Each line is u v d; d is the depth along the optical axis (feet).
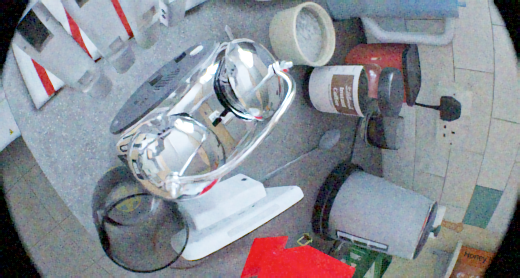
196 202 0.812
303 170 1.300
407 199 1.136
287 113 1.151
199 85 0.399
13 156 1.963
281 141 1.154
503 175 1.078
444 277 1.412
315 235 1.502
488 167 1.197
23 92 0.425
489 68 0.930
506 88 0.865
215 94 0.419
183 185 0.355
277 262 0.962
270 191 0.937
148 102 0.422
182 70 0.453
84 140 0.600
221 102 0.429
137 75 0.690
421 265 2.346
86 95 0.586
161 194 0.378
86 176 0.613
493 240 1.284
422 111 1.536
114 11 0.229
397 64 1.132
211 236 0.644
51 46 0.166
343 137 1.525
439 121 1.344
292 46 0.928
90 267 2.900
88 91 0.302
